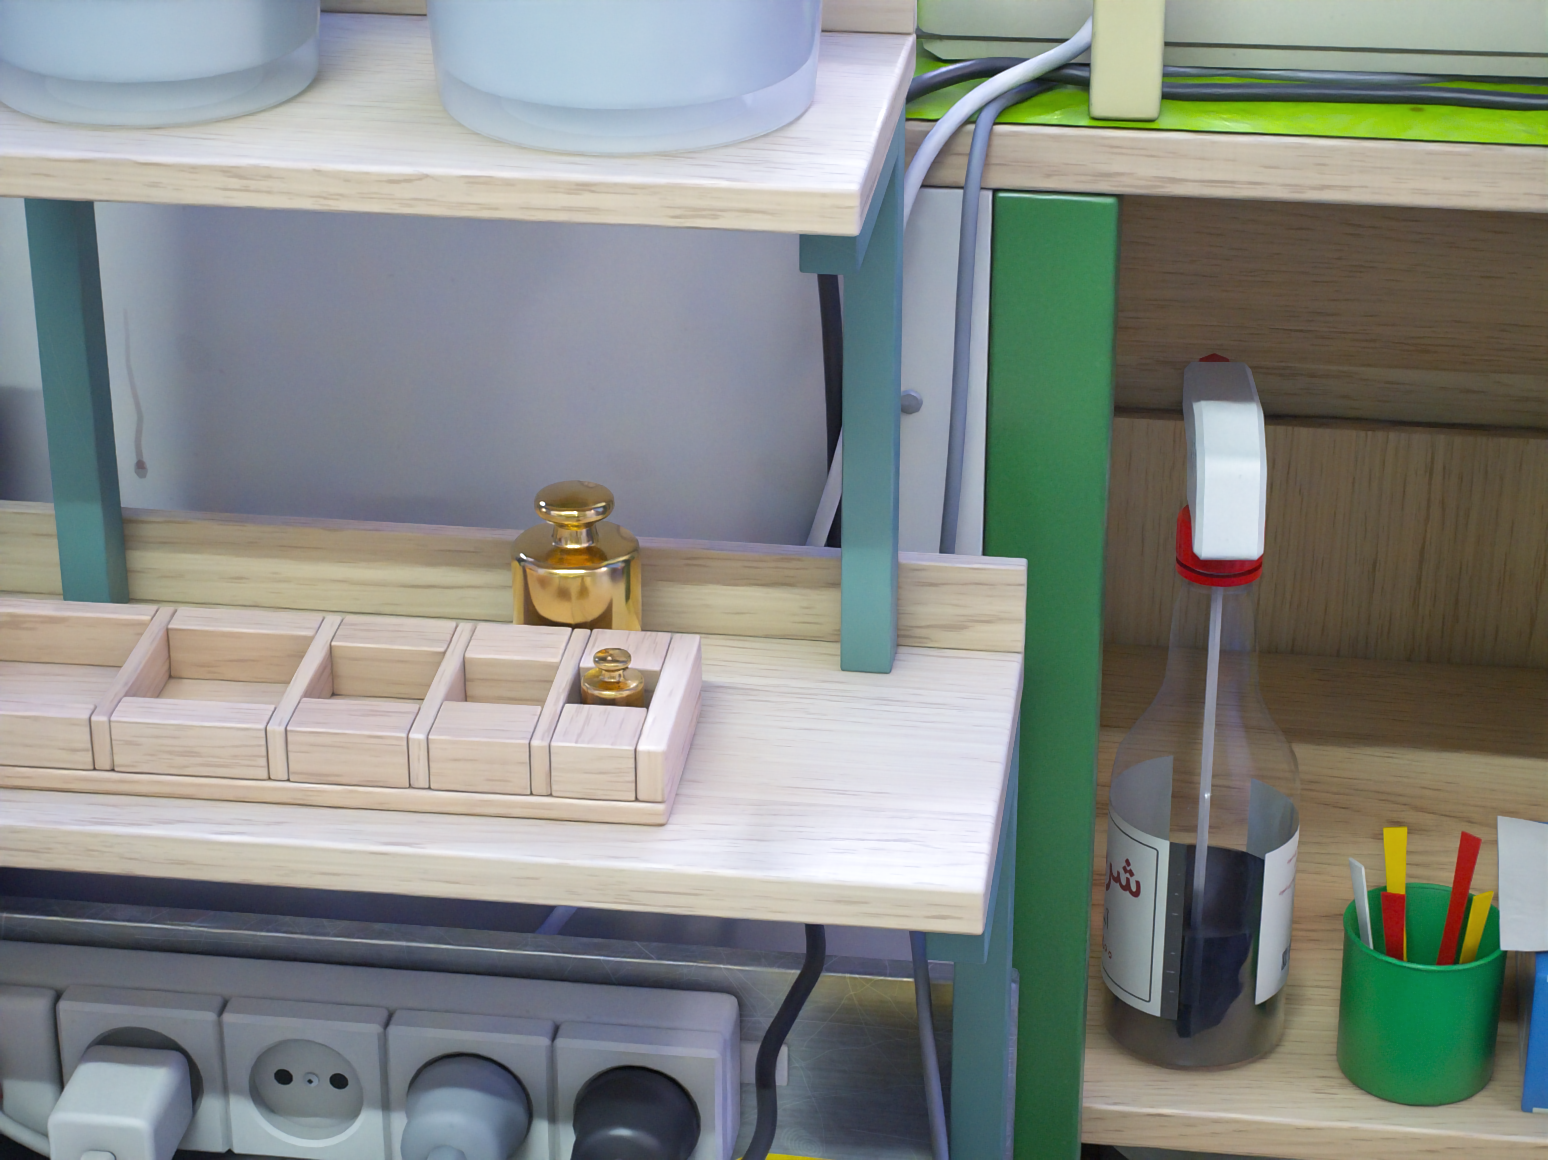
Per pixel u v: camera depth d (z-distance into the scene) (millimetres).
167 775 1014
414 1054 1145
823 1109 1181
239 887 1248
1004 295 1112
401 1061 1147
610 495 1065
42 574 1137
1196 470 1213
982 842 994
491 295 1136
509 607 1119
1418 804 1495
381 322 1146
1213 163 1084
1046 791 1187
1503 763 1528
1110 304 1109
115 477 1113
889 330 1039
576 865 985
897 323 1042
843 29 1022
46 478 1188
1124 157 1087
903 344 1124
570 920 1236
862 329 1040
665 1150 1114
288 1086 1168
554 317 1137
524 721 1005
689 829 1000
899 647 1106
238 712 1010
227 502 1182
